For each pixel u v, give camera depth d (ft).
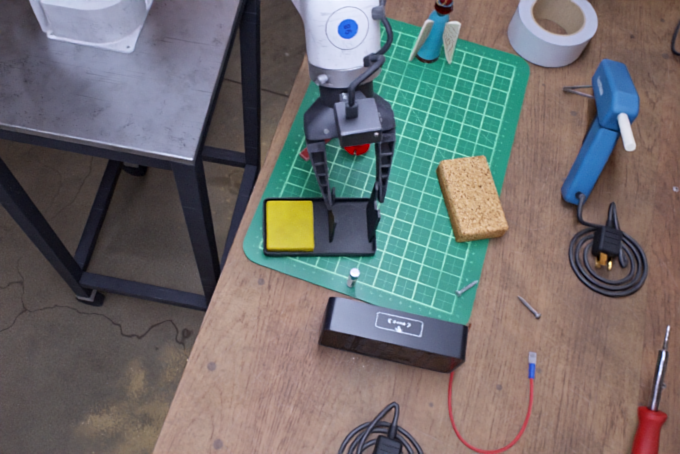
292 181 2.900
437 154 2.981
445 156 2.978
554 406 2.527
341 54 2.154
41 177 6.190
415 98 3.109
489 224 2.732
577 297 2.718
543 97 3.145
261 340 2.603
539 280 2.745
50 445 5.181
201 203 3.272
